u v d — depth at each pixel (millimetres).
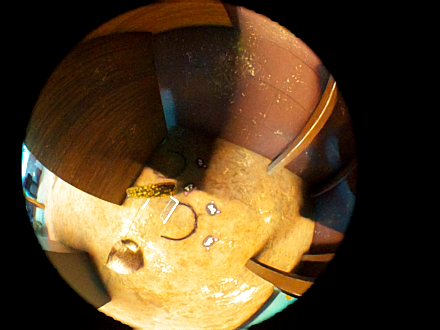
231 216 370
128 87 202
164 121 488
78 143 133
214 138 589
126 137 302
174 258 283
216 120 492
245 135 481
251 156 524
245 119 404
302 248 176
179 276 236
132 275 207
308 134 166
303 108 166
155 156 523
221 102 390
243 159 513
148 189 244
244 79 246
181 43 174
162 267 256
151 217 369
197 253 296
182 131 621
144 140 406
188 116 545
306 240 194
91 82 85
